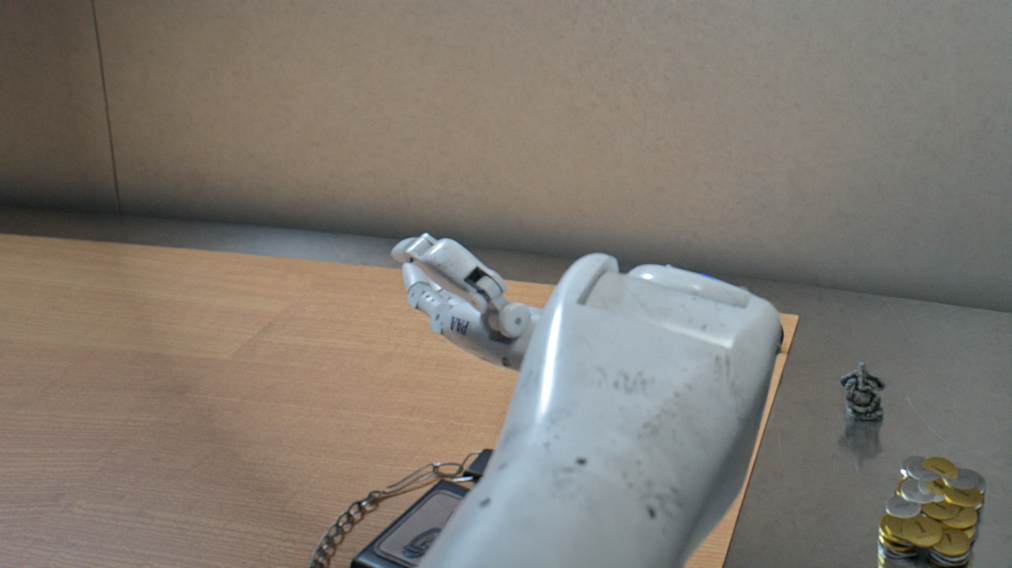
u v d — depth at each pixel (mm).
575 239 1149
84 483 847
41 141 1237
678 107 1089
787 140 1075
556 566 361
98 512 820
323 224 1201
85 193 1245
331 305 1056
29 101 1227
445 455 863
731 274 1124
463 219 1168
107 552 786
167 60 1184
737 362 469
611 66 1091
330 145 1175
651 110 1095
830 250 1096
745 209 1103
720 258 1122
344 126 1166
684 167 1104
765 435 891
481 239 1170
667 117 1094
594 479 396
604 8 1077
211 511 816
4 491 843
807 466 859
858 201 1077
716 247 1120
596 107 1106
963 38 1016
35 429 904
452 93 1133
